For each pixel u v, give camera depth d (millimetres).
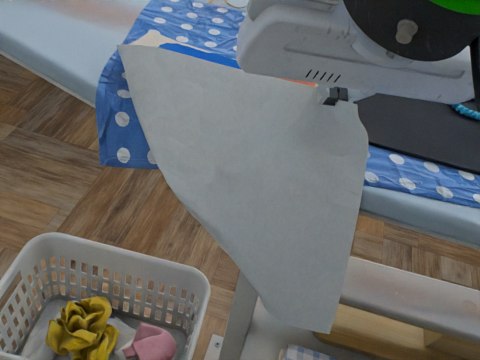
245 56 389
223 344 976
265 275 460
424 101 587
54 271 1339
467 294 930
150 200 1586
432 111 573
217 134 463
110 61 551
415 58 327
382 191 463
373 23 317
